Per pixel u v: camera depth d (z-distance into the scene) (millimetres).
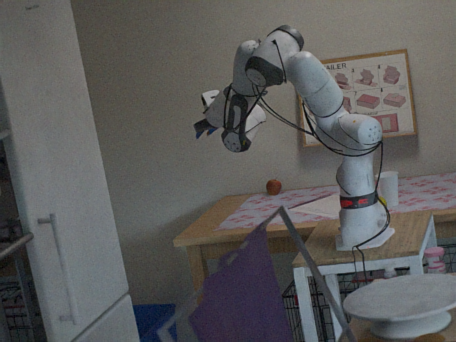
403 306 2474
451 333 2467
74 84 3703
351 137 3517
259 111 3862
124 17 4716
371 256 3453
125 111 4817
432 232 3821
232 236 4132
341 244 3590
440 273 2793
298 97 4581
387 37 4417
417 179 4427
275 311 1911
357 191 3595
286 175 4676
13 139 3306
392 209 4057
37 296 3383
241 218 4328
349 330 2107
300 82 3478
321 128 3596
